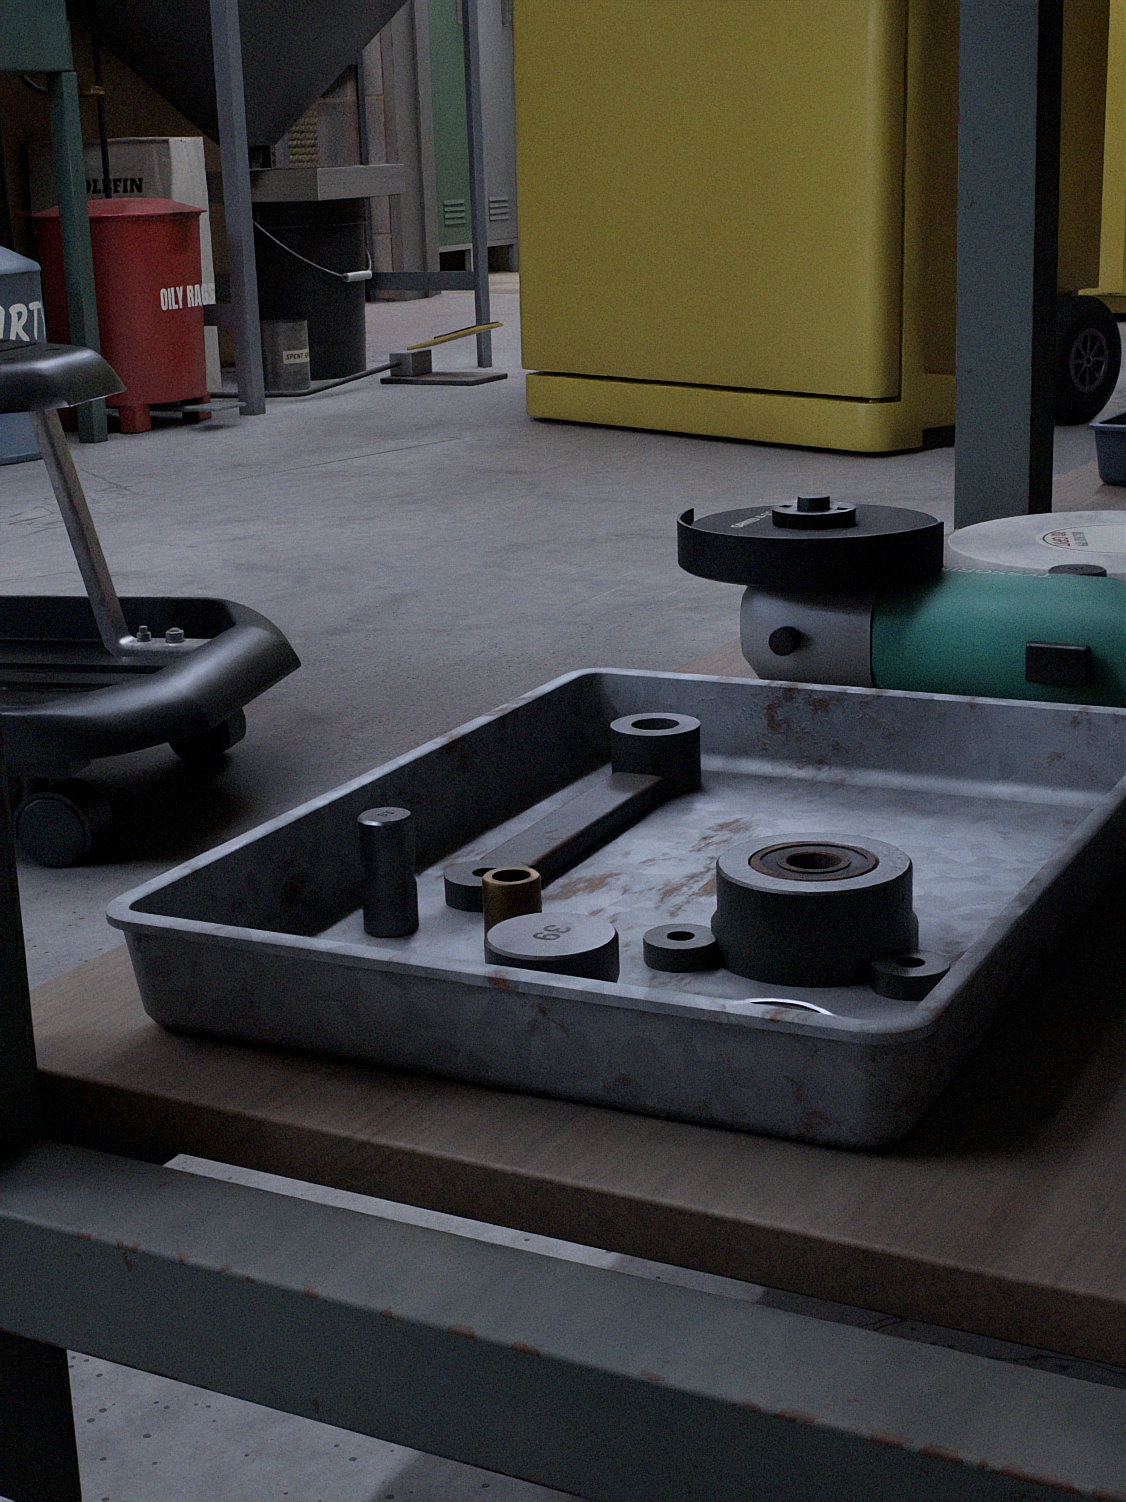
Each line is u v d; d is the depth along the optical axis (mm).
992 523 1346
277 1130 621
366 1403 563
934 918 745
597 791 869
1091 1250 531
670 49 3448
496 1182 588
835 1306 938
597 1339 535
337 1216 601
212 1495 822
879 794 884
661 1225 566
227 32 3933
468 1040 627
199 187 4235
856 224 3227
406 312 6432
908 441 3324
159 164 4176
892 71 3162
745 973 698
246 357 4085
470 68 4641
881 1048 568
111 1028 688
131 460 3575
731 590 2397
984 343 1440
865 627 1015
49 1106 662
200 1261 581
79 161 3697
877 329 3245
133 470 3462
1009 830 834
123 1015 698
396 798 815
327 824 775
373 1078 644
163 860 1559
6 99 4293
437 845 835
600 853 825
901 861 709
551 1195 580
